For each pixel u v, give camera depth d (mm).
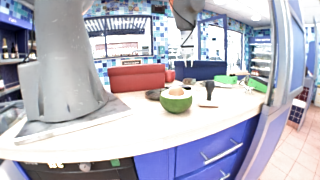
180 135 225
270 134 359
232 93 435
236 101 349
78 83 242
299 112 1175
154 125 241
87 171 219
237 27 3436
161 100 279
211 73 711
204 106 321
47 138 167
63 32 197
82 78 252
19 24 824
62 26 189
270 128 337
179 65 661
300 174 538
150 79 509
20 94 1194
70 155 161
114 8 2195
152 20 2595
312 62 1520
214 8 2723
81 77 250
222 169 399
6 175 107
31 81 190
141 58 2706
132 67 472
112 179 245
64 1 166
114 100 353
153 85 519
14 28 847
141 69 484
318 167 460
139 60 2689
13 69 1022
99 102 303
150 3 2416
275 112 312
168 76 630
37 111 198
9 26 719
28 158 127
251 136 418
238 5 2261
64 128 190
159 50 2722
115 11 2223
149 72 496
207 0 2307
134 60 2647
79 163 204
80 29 232
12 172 133
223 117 259
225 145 347
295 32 228
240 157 437
